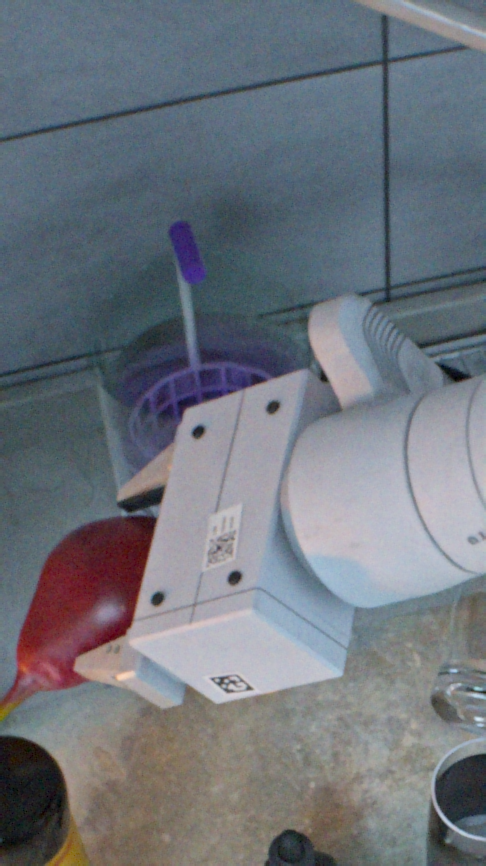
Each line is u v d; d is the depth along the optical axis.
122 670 0.751
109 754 1.182
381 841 1.159
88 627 0.788
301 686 1.210
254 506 0.727
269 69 1.108
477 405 0.666
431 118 1.182
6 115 1.075
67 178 1.131
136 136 1.121
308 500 0.699
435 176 1.227
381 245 1.267
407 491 0.679
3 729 1.188
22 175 1.118
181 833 1.157
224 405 0.767
